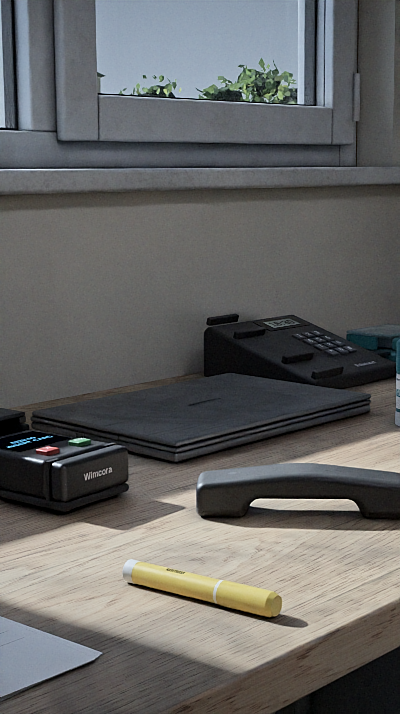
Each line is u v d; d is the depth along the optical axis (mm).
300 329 1670
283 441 1238
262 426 1234
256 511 985
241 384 1438
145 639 718
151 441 1163
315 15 1950
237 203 1725
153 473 1112
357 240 1952
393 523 948
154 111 1656
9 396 1454
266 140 1838
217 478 969
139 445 1177
